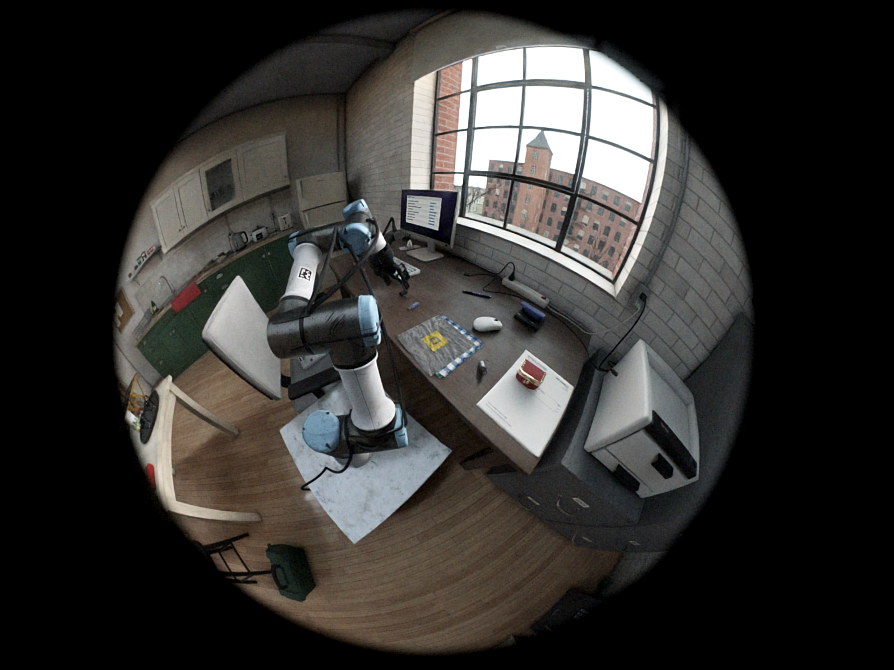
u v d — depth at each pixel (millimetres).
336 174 1284
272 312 1744
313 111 778
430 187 1212
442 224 822
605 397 391
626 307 474
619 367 402
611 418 291
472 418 395
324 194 1352
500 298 771
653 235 263
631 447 195
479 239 946
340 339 207
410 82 445
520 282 879
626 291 453
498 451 347
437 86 520
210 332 246
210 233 830
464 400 430
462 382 467
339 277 865
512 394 441
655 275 317
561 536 428
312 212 1389
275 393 508
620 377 363
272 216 1406
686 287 201
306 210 1343
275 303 1753
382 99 677
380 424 276
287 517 446
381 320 270
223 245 1071
